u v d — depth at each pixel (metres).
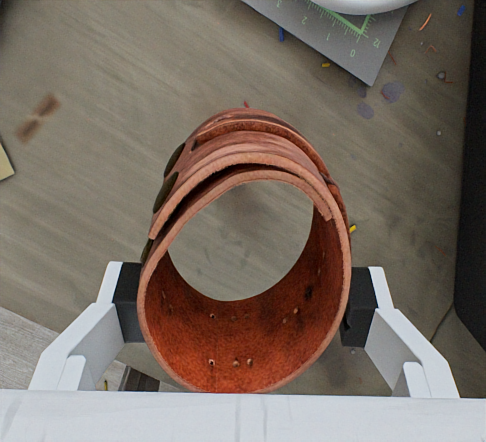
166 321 0.141
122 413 0.099
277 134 0.124
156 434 0.096
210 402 0.102
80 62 0.184
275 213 0.206
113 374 1.369
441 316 0.226
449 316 0.227
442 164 0.201
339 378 0.236
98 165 0.197
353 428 0.097
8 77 0.185
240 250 0.212
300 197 0.204
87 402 0.101
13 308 0.218
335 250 0.130
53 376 0.114
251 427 0.097
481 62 0.177
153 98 0.189
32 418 0.098
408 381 0.114
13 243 0.208
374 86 0.190
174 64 0.185
